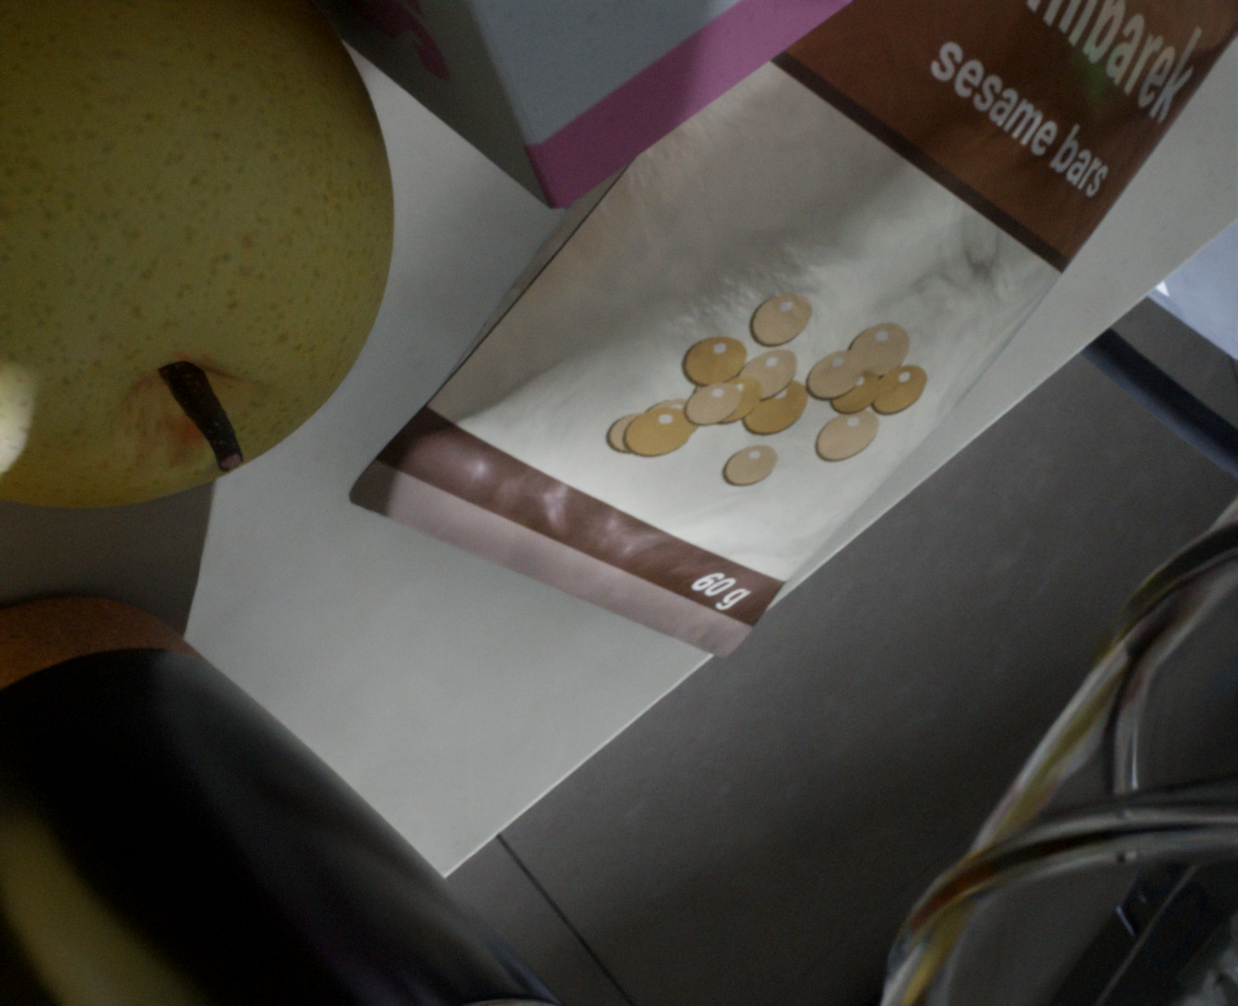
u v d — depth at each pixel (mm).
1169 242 655
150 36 383
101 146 377
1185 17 562
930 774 2291
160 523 524
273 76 390
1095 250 641
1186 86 574
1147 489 2233
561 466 531
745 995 2323
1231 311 1089
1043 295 577
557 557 559
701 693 2047
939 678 2217
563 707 625
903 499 2053
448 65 406
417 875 476
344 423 536
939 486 2070
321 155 392
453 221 522
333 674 575
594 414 523
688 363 523
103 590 525
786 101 506
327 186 392
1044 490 2151
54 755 481
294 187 387
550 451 527
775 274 519
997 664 2254
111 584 525
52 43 379
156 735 484
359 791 601
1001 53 521
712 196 509
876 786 2255
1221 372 2198
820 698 2138
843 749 2197
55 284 377
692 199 508
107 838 468
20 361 382
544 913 2093
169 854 464
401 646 582
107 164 377
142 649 506
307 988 446
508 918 2070
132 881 462
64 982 457
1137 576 2299
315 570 555
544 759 632
